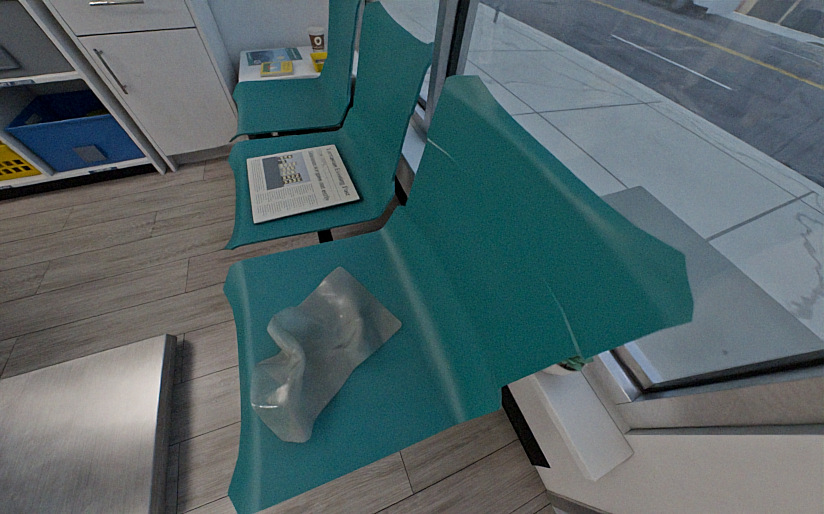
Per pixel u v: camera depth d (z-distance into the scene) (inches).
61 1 31.14
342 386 18.63
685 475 13.68
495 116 14.20
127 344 30.63
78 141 44.10
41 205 46.23
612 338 9.19
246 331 19.98
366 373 19.42
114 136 45.82
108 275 39.19
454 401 18.26
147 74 40.43
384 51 25.26
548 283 12.35
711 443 12.16
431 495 27.49
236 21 49.92
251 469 14.87
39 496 21.87
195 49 40.48
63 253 40.70
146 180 52.26
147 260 41.39
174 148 50.77
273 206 27.10
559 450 24.47
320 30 51.11
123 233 44.08
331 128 68.07
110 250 41.85
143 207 47.93
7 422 24.74
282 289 22.26
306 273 23.41
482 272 16.91
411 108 20.01
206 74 43.65
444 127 17.20
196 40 39.67
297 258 23.65
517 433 31.44
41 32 32.95
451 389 18.91
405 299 23.48
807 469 9.15
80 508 21.77
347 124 35.61
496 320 16.10
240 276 21.99
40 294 36.31
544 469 27.87
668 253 8.08
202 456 27.60
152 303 37.29
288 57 51.97
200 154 56.17
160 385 28.49
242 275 22.00
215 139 52.64
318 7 53.09
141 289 38.38
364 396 18.38
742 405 11.26
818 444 8.77
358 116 33.90
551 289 12.18
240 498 13.93
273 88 43.63
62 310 35.29
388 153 27.76
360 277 24.18
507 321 15.14
